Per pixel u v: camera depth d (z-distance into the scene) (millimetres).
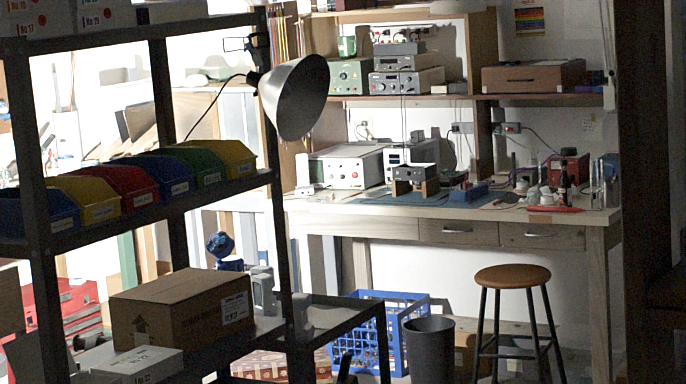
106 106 5584
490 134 5100
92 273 6018
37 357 2498
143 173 2606
